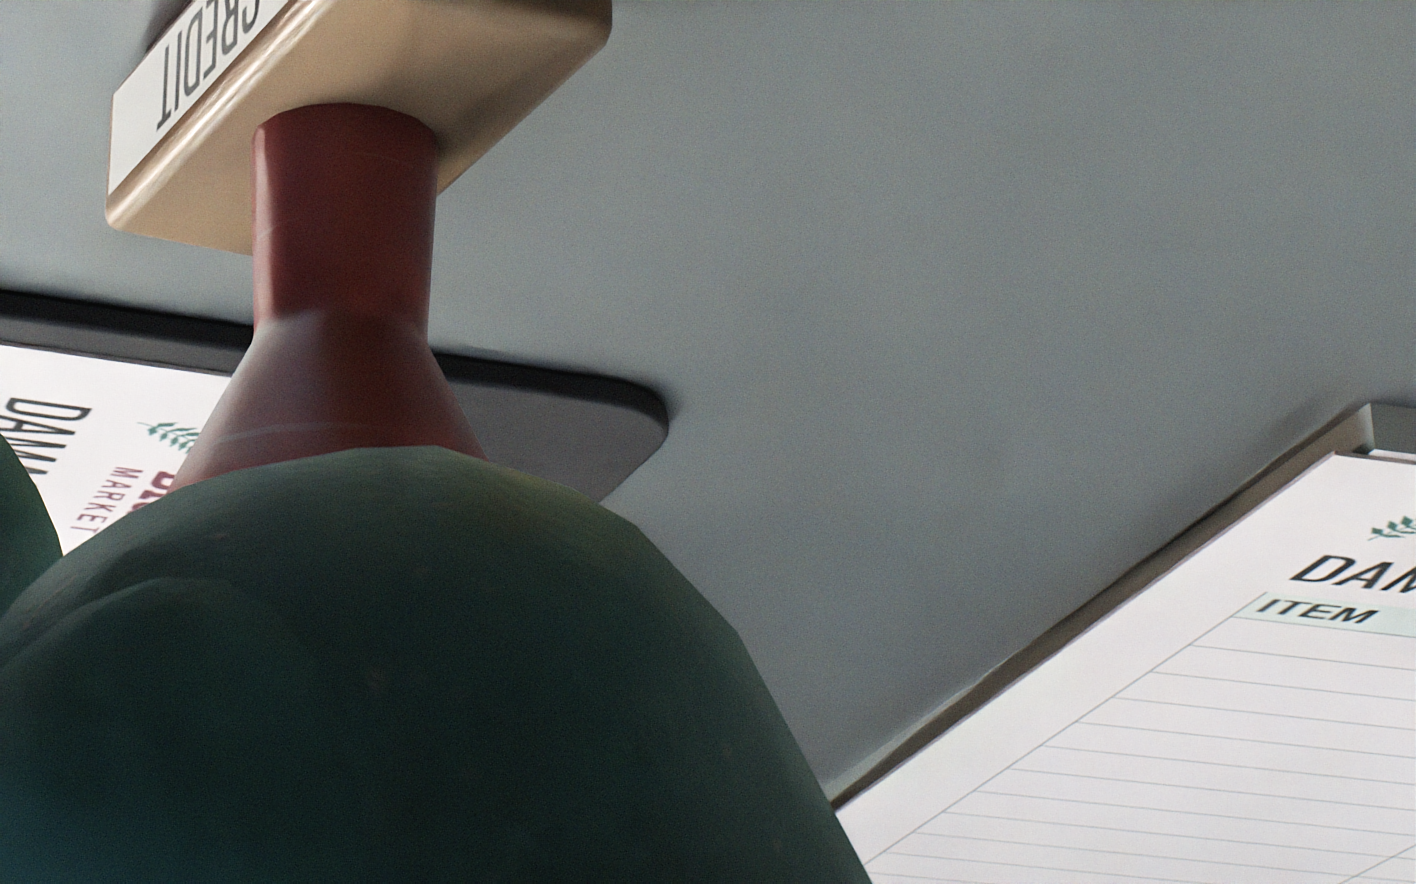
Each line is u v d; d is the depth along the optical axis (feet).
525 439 1.557
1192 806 1.958
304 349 1.123
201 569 0.254
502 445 1.563
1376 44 1.251
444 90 1.153
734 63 1.277
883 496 1.635
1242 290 1.431
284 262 1.148
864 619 1.780
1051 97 1.293
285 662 0.244
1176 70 1.272
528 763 0.240
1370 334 1.464
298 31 1.124
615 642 0.249
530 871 0.238
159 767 0.240
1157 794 1.941
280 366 1.121
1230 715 1.821
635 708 0.247
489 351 1.505
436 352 1.508
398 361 1.123
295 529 0.255
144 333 1.474
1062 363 1.499
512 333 1.488
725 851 0.247
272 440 1.094
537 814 0.239
